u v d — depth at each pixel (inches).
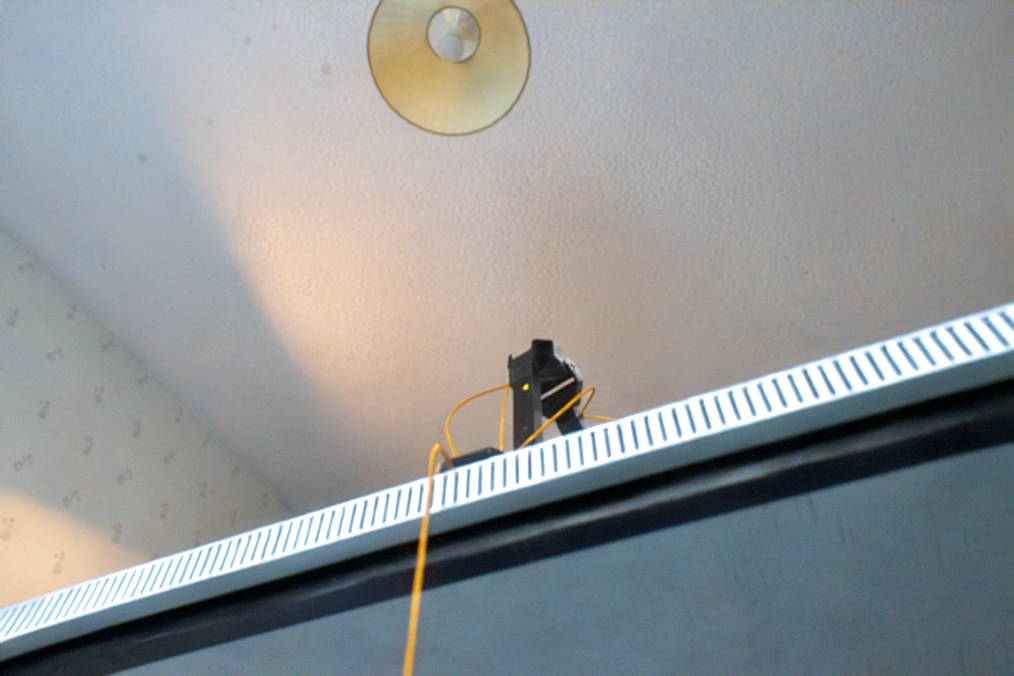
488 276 94.11
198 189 86.82
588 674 34.02
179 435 105.20
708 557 28.43
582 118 81.12
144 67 78.06
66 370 91.14
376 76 63.06
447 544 26.67
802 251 91.56
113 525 89.83
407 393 106.90
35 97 80.23
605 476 24.70
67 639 31.80
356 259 92.66
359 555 28.14
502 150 83.47
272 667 33.78
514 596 30.17
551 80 78.56
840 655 32.77
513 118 81.16
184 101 80.29
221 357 102.82
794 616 30.90
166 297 96.51
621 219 88.88
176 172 85.49
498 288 95.26
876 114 80.71
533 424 40.58
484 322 98.73
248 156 84.19
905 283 94.42
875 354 23.05
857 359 23.20
